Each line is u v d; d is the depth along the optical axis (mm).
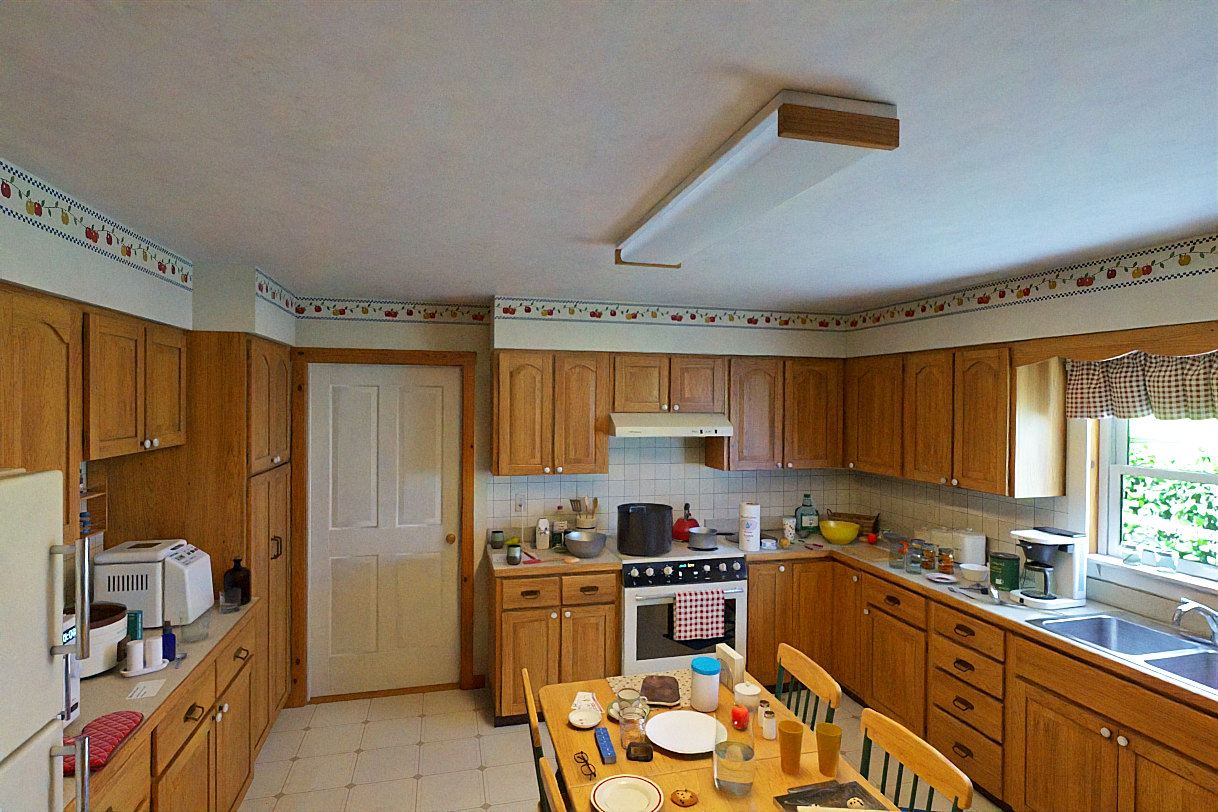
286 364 3569
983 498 3583
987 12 984
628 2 967
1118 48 1081
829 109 1253
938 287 3343
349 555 3900
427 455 4012
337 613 3889
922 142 1479
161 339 2557
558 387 3790
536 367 3756
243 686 2725
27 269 1716
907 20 1007
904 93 1245
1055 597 2871
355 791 2953
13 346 1688
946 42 1067
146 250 2397
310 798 2899
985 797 2944
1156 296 2407
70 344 1934
